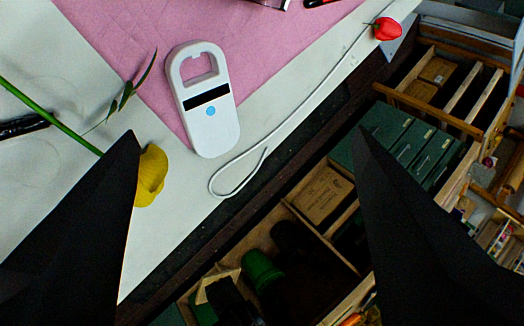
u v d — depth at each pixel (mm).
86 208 67
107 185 77
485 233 1545
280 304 1673
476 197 1710
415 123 1596
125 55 236
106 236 77
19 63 184
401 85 1795
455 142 1397
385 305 78
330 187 1774
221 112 301
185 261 1779
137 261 373
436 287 53
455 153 1368
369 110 1825
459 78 1934
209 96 284
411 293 63
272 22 300
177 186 347
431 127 1525
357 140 92
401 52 1928
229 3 262
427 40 1850
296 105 388
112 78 240
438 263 53
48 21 182
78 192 70
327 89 406
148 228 355
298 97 382
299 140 1778
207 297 480
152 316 1856
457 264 51
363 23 373
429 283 56
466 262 51
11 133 195
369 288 1268
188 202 371
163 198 345
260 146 391
